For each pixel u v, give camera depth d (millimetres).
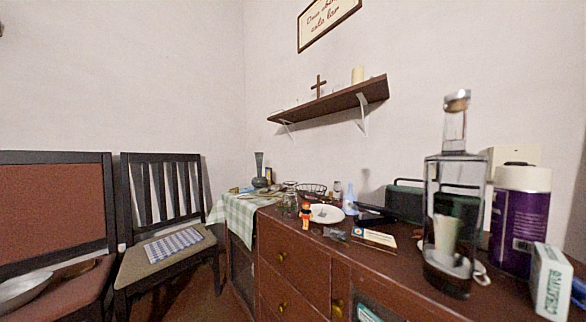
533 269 214
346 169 728
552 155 347
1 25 581
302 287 413
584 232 325
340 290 323
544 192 225
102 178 747
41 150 655
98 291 536
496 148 382
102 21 775
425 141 509
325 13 760
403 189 454
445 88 468
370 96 558
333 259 332
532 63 359
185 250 764
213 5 1221
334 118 762
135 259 698
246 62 1432
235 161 1437
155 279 663
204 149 1204
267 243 539
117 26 817
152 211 961
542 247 210
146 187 882
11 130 603
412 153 537
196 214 1082
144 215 931
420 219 425
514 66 377
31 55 630
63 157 666
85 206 700
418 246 321
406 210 450
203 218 1108
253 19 1297
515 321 182
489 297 213
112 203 765
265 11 1159
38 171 615
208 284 990
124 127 850
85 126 745
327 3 748
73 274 591
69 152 679
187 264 764
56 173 646
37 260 603
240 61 1442
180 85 1058
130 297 732
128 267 647
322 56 796
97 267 648
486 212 421
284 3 995
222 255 1285
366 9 625
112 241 755
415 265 277
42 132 656
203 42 1170
